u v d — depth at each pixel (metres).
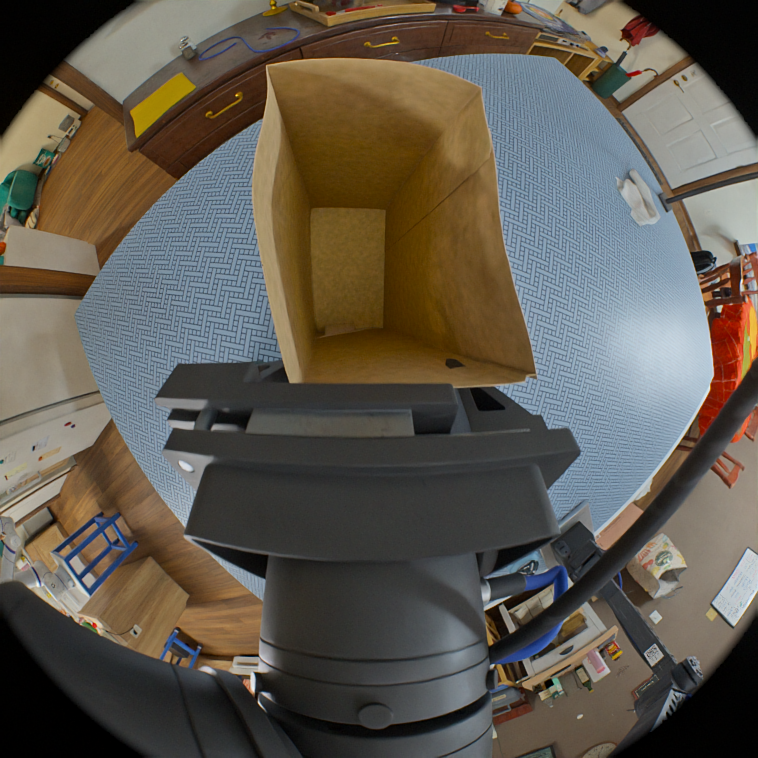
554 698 0.574
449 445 0.057
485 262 0.091
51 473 0.994
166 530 1.415
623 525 1.355
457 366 0.119
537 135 0.381
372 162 0.149
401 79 0.065
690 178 0.776
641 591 0.955
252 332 0.434
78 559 1.392
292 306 0.125
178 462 0.056
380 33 0.349
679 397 0.488
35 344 0.543
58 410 0.622
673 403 0.489
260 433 0.061
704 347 0.469
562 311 0.443
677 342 0.462
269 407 0.066
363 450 0.056
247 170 0.386
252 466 0.054
